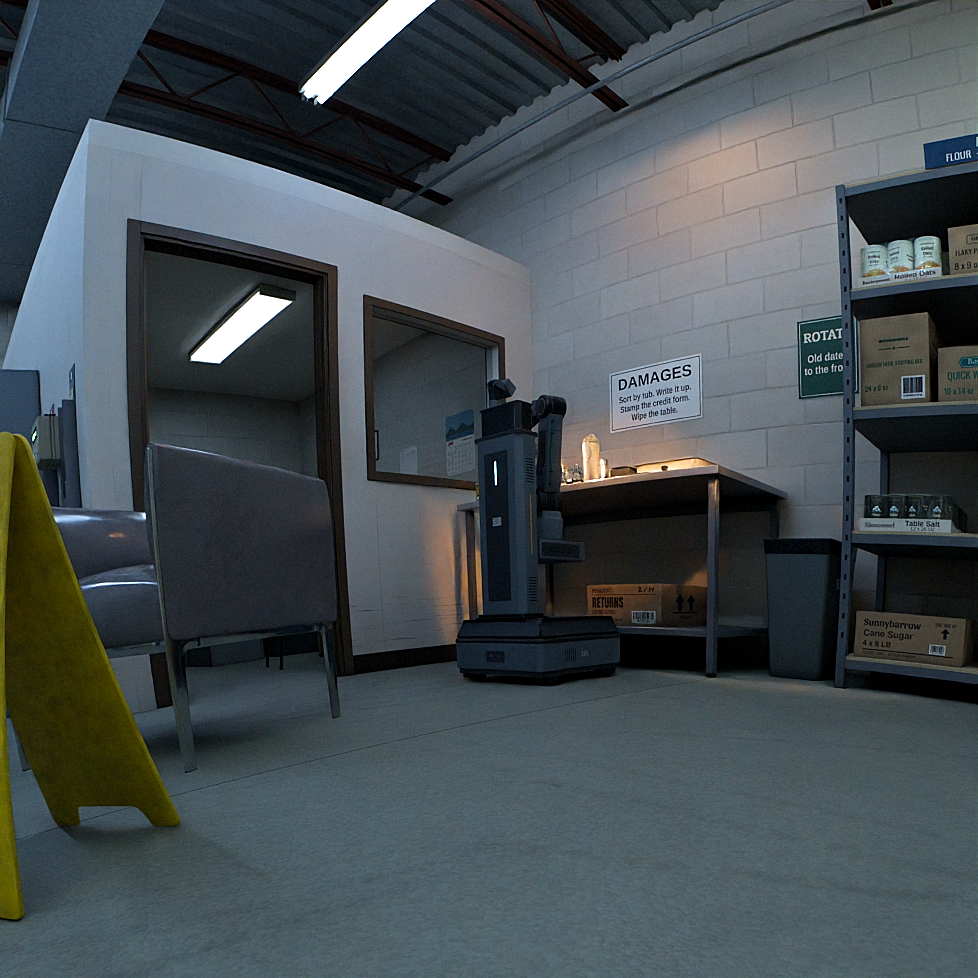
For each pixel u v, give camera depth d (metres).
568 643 2.455
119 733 0.876
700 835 0.889
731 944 0.608
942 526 2.007
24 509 0.671
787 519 2.902
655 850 0.840
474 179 3.274
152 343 3.405
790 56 1.941
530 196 3.090
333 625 3.064
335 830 0.939
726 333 2.743
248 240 2.110
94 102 1.671
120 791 0.943
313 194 2.224
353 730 1.702
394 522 3.142
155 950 0.601
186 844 0.896
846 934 0.616
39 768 0.929
